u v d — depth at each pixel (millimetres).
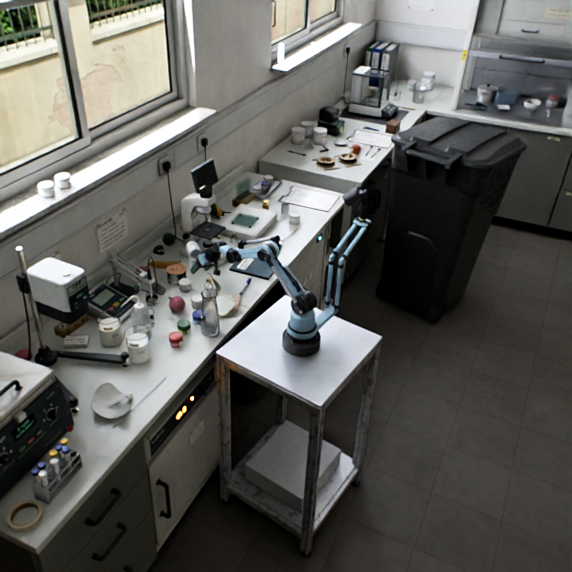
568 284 4683
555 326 4258
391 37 5582
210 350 2559
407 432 3425
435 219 3875
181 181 3406
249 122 3856
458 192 3703
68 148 2632
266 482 2860
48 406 2057
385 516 2993
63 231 2599
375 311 4324
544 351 4038
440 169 3704
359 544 2870
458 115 5008
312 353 2492
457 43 5379
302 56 4236
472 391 3709
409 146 3689
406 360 3913
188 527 2909
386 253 4230
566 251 5075
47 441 2075
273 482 2826
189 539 2861
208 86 3401
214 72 3419
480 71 5354
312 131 4503
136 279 2748
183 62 3210
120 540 2316
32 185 2502
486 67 5319
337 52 4903
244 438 3348
